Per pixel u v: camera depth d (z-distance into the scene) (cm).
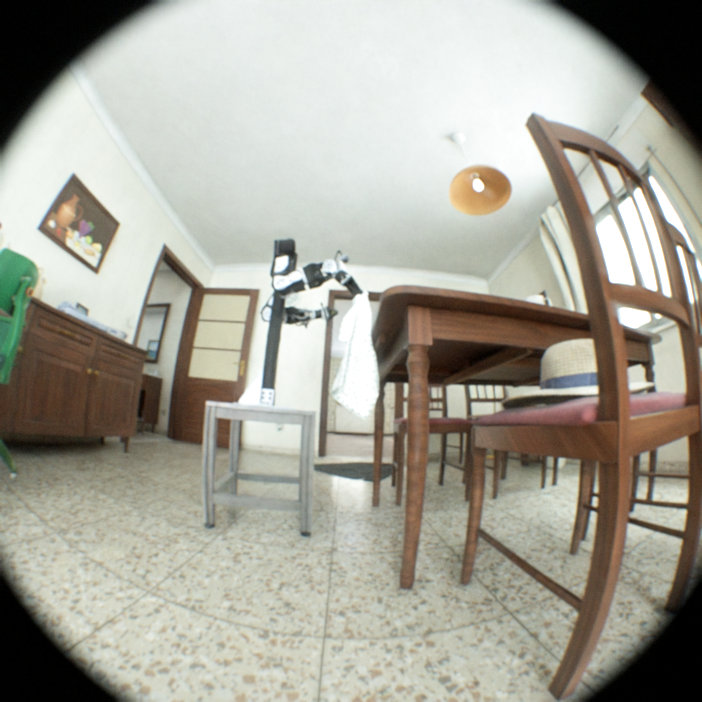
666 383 83.7
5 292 28.3
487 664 19.5
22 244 58.8
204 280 320.2
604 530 16.8
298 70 96.3
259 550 64.5
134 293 187.5
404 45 76.6
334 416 822.0
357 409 83.6
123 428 139.0
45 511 33.7
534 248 231.1
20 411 54.4
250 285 335.5
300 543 73.6
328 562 62.5
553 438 30.2
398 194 213.2
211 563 50.7
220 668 18.0
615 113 62.5
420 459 55.5
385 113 131.3
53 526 30.6
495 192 131.5
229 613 33.1
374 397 85.1
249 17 50.7
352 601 43.8
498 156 150.1
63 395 86.4
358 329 92.3
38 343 67.8
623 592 20.3
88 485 67.7
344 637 31.3
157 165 151.5
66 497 49.0
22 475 40.6
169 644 18.8
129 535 48.7
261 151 163.3
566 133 23.4
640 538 35.1
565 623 21.8
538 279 230.6
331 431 809.8
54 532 28.8
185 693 10.1
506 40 54.3
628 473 17.1
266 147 159.9
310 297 333.2
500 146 140.0
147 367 303.9
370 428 816.7
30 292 39.2
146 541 49.7
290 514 100.5
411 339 61.4
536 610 29.5
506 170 161.6
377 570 58.6
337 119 138.2
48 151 48.5
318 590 47.6
